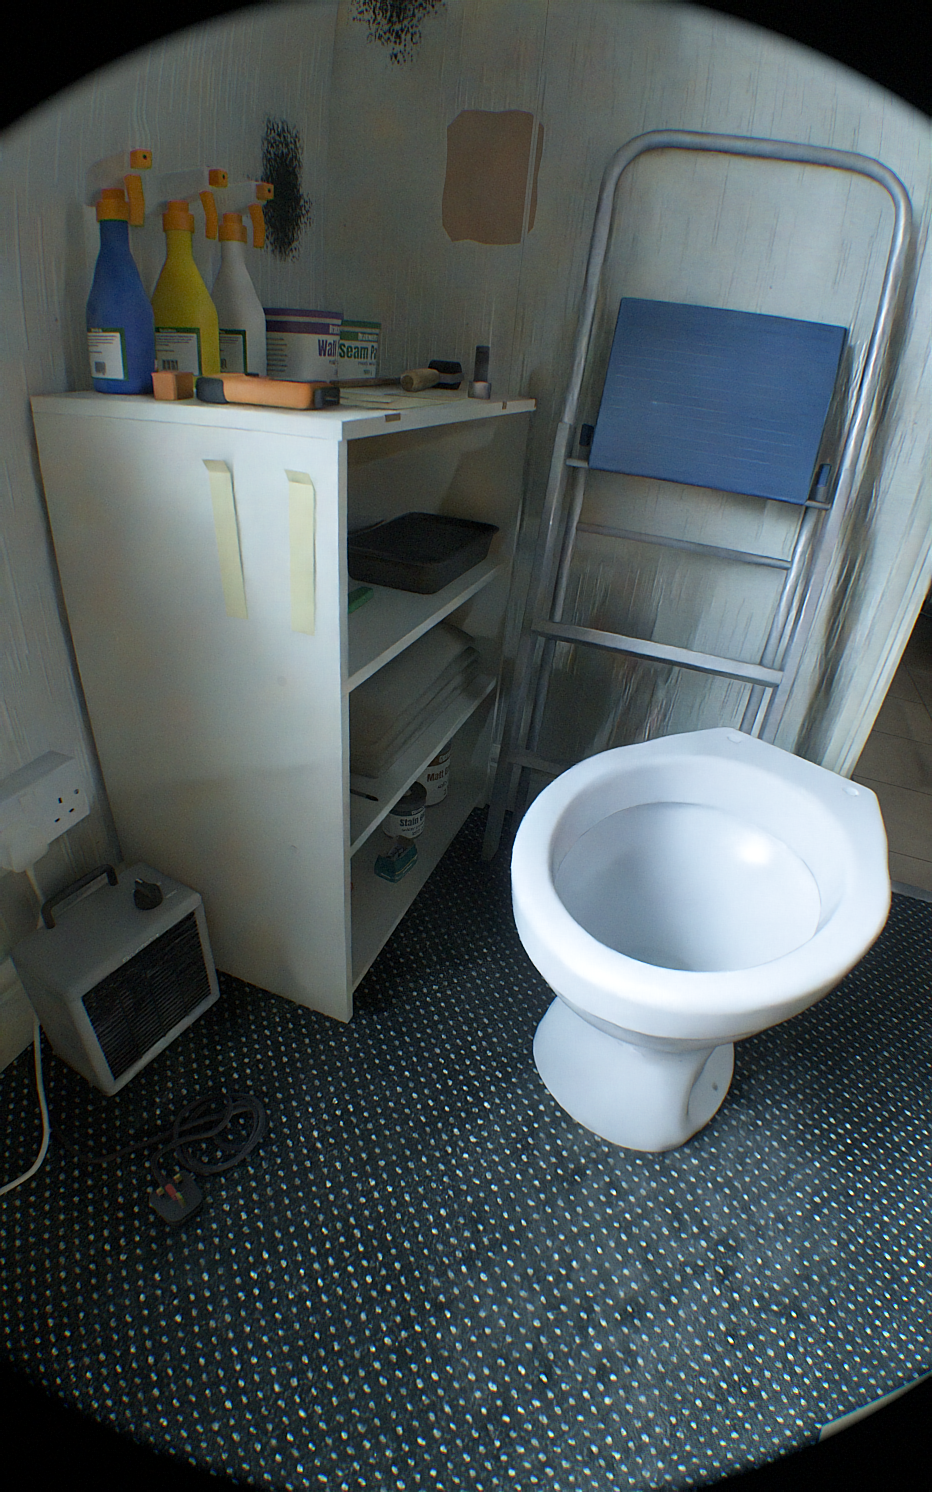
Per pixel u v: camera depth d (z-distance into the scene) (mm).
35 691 743
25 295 588
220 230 702
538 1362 590
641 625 1113
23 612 701
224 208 692
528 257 911
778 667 1066
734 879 836
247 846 809
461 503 1084
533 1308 634
